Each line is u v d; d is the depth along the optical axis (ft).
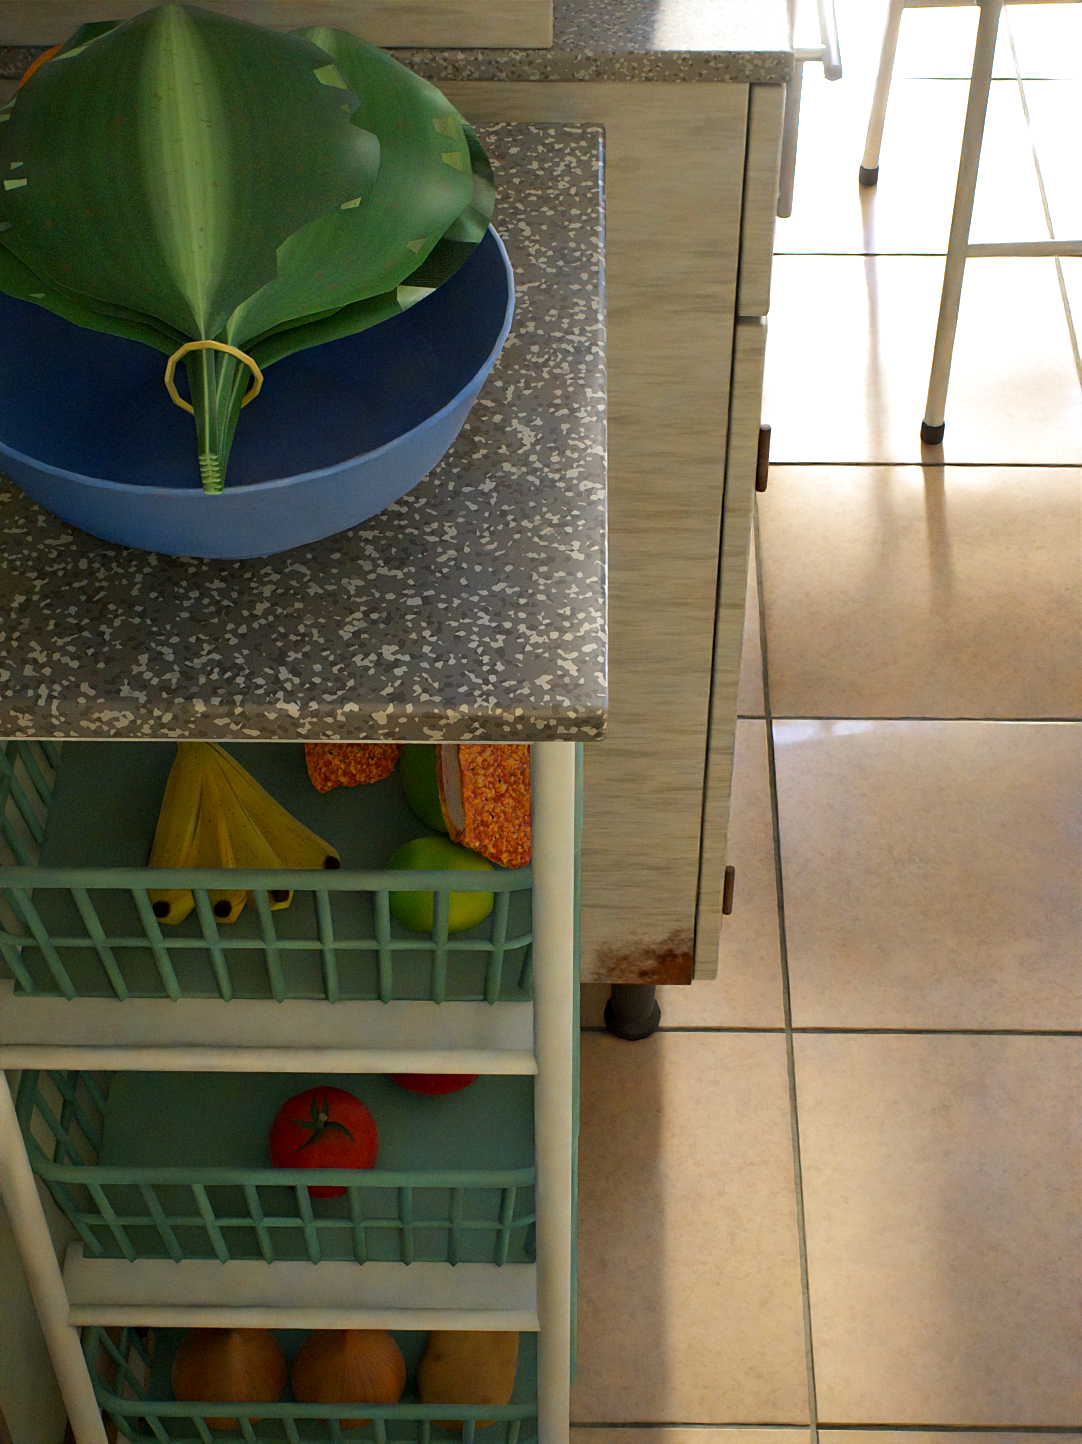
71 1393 4.581
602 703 3.186
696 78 4.124
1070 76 9.239
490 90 4.158
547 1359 4.463
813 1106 6.131
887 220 8.631
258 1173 4.171
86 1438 4.709
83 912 3.676
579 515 3.426
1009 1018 6.310
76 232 3.224
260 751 4.265
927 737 6.970
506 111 4.188
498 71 4.120
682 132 4.213
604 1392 5.610
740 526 4.878
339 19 4.065
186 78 3.402
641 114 4.188
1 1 4.050
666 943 5.840
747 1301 5.765
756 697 7.079
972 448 7.808
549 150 4.022
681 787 5.436
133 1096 4.728
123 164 3.294
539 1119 3.920
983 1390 5.608
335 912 4.025
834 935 6.493
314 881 3.591
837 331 8.212
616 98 4.166
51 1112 4.386
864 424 7.889
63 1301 4.371
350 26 4.074
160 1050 3.833
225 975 3.846
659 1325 5.724
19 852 4.006
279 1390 5.098
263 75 3.417
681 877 5.661
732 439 4.716
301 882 3.592
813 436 7.850
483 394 3.604
